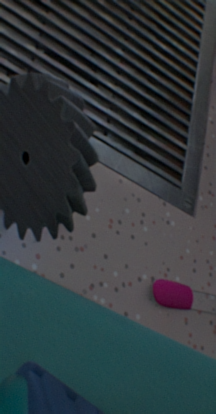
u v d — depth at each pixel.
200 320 0.318
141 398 0.211
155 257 0.311
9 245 0.264
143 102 0.439
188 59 0.373
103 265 0.291
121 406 0.205
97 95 0.319
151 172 0.325
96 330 0.208
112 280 0.291
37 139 0.236
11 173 0.249
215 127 0.366
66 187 0.227
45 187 0.235
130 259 0.301
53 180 0.232
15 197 0.249
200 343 0.314
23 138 0.242
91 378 0.201
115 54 0.336
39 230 0.240
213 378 0.234
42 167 0.235
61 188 0.229
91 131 0.227
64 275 0.276
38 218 0.240
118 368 0.209
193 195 0.340
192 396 0.225
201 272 0.328
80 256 0.284
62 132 0.226
